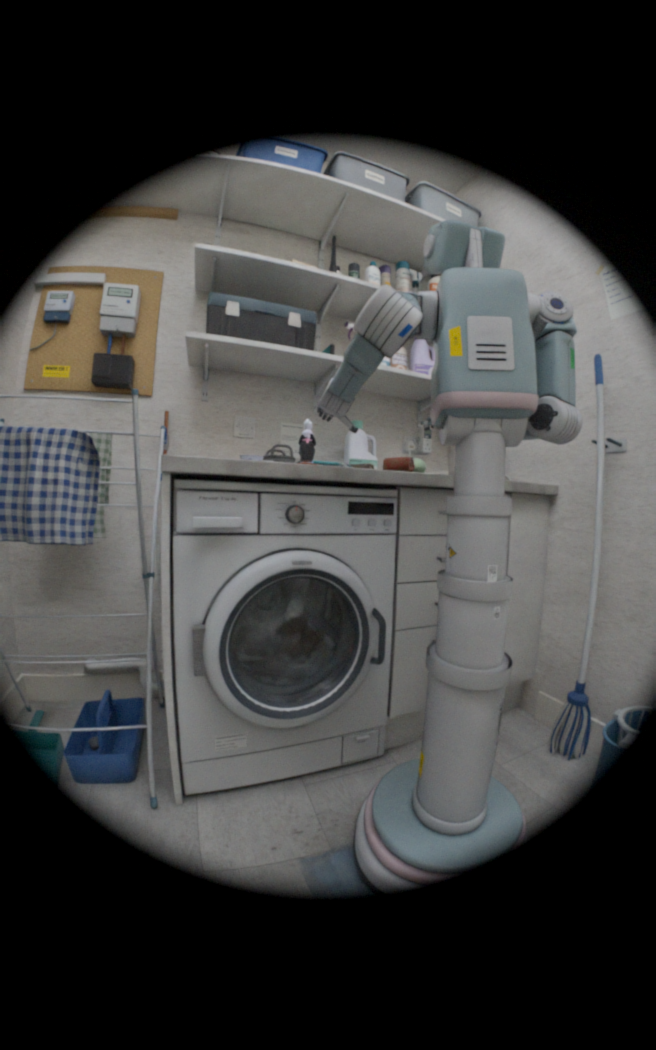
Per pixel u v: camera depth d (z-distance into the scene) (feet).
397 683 3.222
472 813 1.854
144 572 3.064
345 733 3.056
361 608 2.876
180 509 2.468
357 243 4.680
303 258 4.618
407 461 3.214
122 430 3.941
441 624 2.009
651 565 2.763
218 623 2.465
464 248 2.000
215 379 4.298
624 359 2.948
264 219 4.209
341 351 4.890
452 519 1.981
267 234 4.415
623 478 3.048
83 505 2.459
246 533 2.934
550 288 3.701
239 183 3.535
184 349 4.141
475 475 1.888
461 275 1.816
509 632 3.726
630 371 2.903
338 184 3.585
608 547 3.193
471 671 1.824
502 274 1.778
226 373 4.342
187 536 2.509
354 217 4.155
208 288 4.093
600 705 3.103
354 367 1.741
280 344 3.811
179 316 4.092
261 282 3.995
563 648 3.617
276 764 2.837
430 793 1.950
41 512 2.267
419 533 3.228
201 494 2.516
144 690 4.094
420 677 3.317
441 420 1.997
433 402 2.076
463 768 1.837
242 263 3.620
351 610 2.928
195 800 2.580
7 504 2.215
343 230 4.418
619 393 3.043
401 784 2.335
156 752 3.129
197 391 4.228
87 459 2.454
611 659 3.066
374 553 3.073
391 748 3.406
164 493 2.410
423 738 2.094
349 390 1.931
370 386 4.773
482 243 1.989
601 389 2.977
